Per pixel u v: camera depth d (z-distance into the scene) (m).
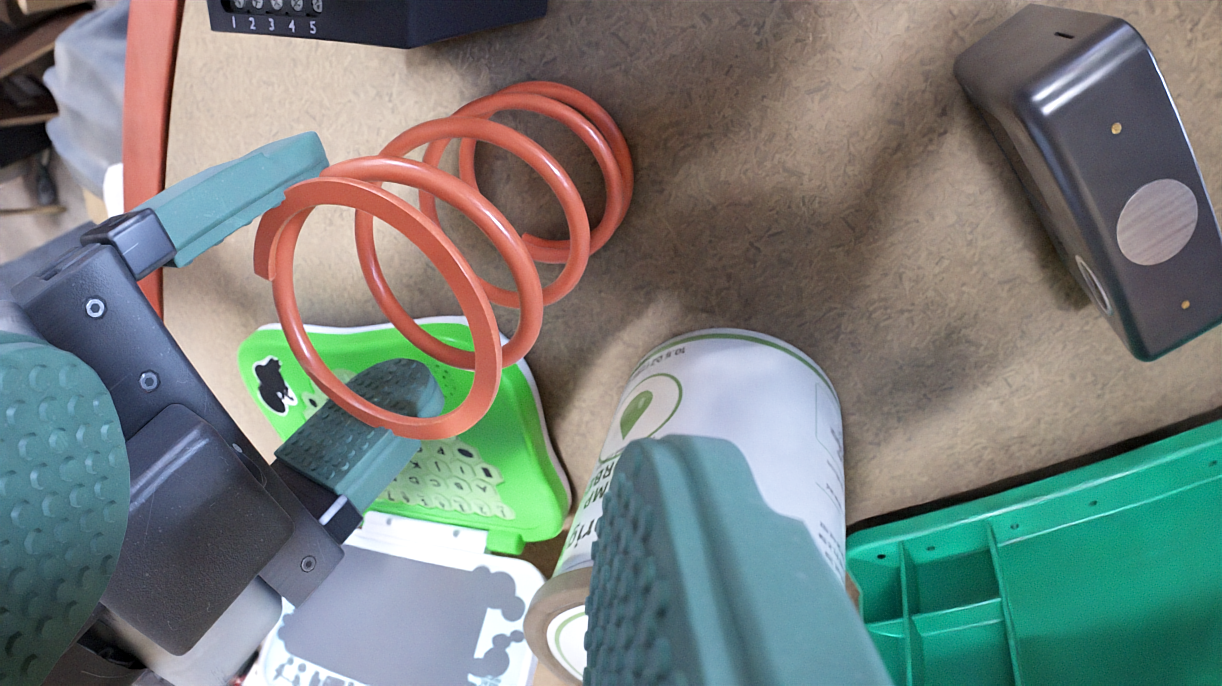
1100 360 0.209
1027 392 0.229
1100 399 0.219
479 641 0.307
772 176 0.208
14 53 1.077
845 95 0.183
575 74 0.203
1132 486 0.214
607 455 0.221
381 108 0.230
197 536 0.083
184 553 0.081
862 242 0.213
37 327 0.072
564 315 0.272
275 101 0.239
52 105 1.319
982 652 0.220
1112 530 0.219
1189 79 0.139
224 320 0.350
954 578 0.259
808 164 0.201
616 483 0.062
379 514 0.379
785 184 0.208
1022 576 0.235
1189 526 0.193
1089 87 0.101
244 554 0.091
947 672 0.224
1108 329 0.200
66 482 0.050
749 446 0.193
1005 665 0.208
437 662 0.304
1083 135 0.107
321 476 0.145
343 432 0.158
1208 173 0.153
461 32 0.141
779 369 0.230
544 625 0.181
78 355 0.079
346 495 0.142
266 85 0.235
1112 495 0.220
